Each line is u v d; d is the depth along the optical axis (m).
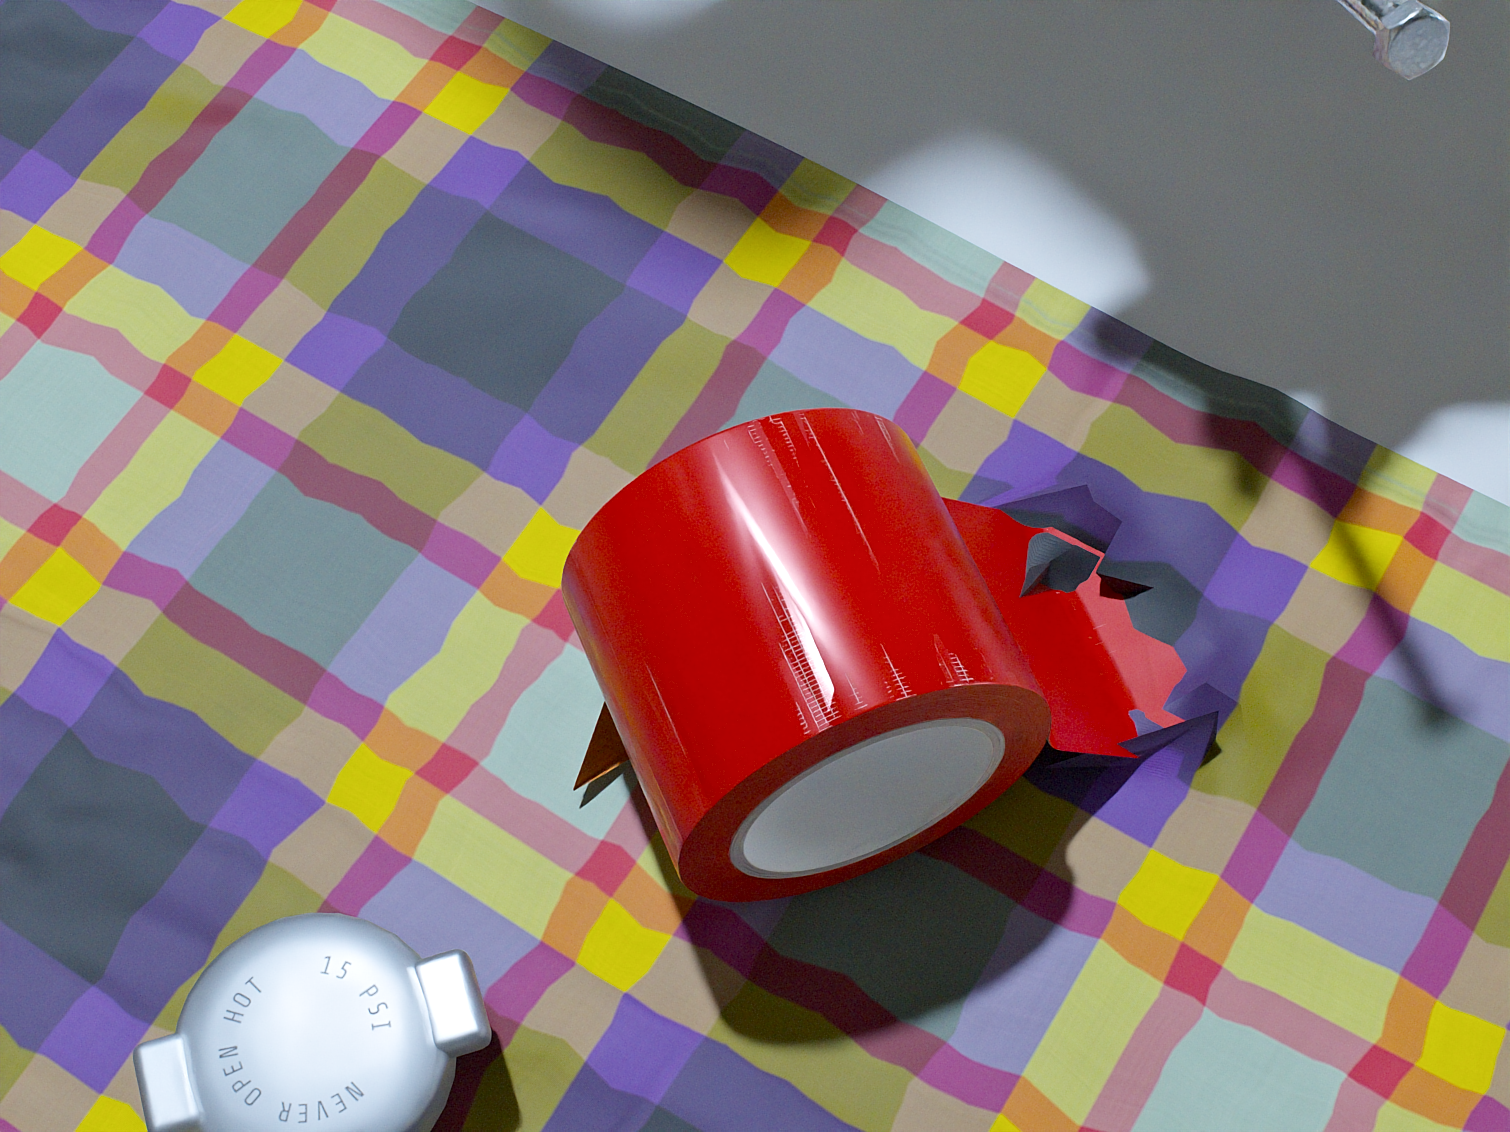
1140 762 0.527
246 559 0.565
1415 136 0.615
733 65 0.636
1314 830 0.519
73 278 0.610
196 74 0.643
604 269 0.603
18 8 0.659
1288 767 0.527
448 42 0.644
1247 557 0.553
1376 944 0.505
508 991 0.506
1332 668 0.538
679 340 0.591
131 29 0.653
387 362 0.592
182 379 0.592
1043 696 0.475
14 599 0.563
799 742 0.445
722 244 0.605
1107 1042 0.497
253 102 0.637
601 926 0.516
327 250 0.610
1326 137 0.616
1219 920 0.510
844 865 0.507
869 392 0.581
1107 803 0.524
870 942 0.511
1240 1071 0.493
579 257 0.605
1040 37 0.637
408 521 0.569
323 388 0.589
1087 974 0.505
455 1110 0.496
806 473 0.473
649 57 0.639
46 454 0.583
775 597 0.458
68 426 0.587
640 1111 0.493
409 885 0.521
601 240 0.608
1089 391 0.579
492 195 0.617
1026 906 0.513
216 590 0.562
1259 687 0.535
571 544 0.564
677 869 0.474
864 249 0.603
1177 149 0.616
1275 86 0.625
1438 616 0.544
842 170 0.617
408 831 0.529
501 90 0.635
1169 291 0.593
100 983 0.513
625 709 0.479
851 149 0.620
